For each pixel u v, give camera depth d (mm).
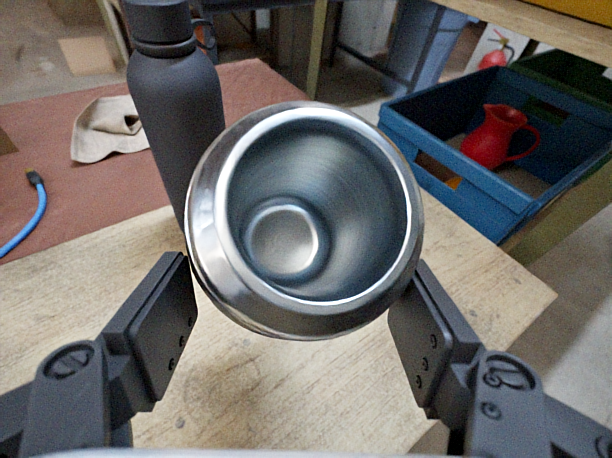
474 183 552
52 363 65
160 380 85
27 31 2626
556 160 839
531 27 353
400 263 79
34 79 2131
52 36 2603
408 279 87
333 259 136
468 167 548
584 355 1171
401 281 85
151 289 82
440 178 845
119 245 345
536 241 444
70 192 389
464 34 3575
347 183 108
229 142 80
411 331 92
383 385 274
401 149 662
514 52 1953
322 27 618
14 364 260
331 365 281
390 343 299
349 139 85
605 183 353
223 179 73
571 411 63
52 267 321
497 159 804
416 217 81
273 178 118
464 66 2942
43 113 493
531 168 897
